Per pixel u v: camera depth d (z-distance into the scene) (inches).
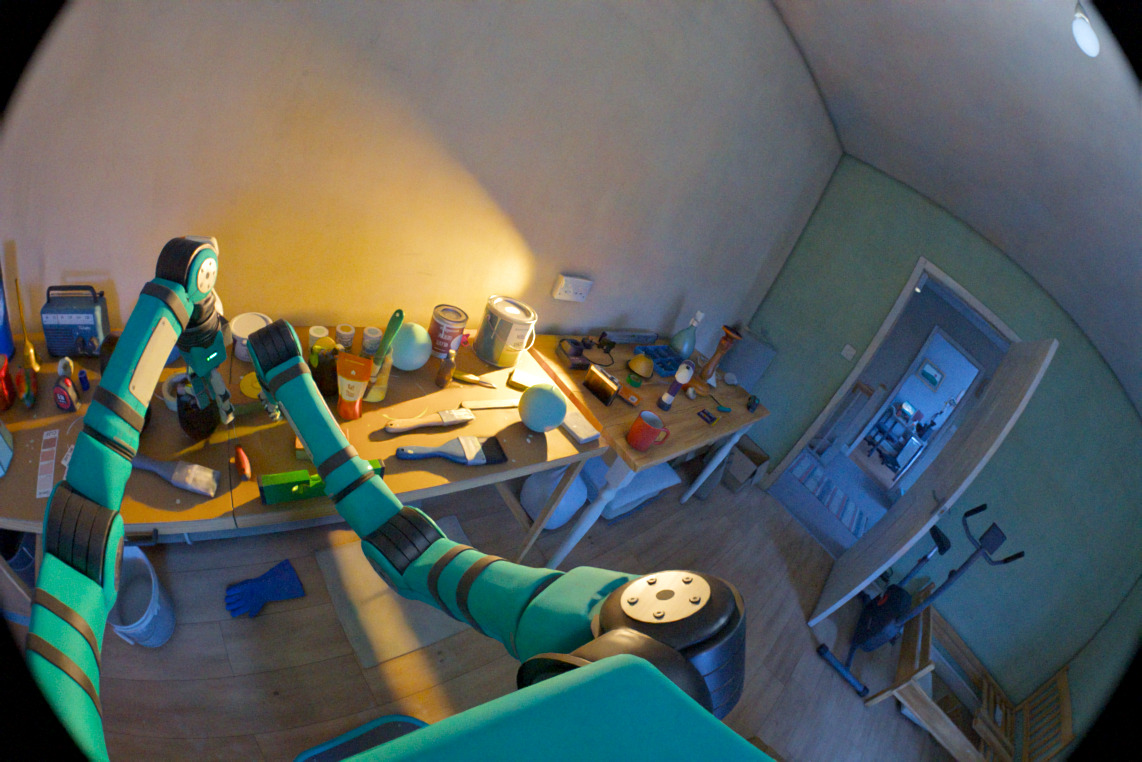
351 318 38.58
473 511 61.32
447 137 32.86
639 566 65.62
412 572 13.47
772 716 43.16
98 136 8.92
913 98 38.43
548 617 9.04
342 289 35.91
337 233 32.06
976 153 35.93
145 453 14.61
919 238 71.68
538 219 45.96
